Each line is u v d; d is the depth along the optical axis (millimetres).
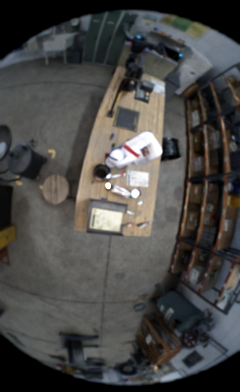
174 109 2557
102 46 1287
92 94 1945
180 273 2662
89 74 1876
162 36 1035
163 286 2517
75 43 1199
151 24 695
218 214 1975
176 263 2426
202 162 2301
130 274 2248
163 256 2472
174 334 1761
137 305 2278
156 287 2419
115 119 1161
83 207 1092
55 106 1731
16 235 1574
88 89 1909
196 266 2009
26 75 1309
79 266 1947
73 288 1889
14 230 1536
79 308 1896
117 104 1166
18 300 1405
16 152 1084
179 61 1581
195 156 2545
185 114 2670
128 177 1216
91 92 1935
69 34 777
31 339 1189
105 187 1152
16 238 1571
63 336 1526
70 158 1896
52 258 1794
